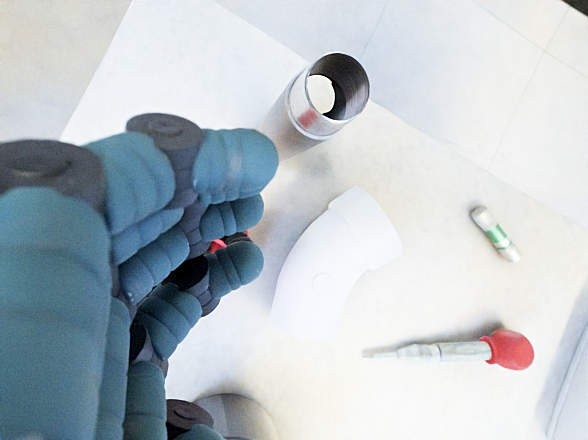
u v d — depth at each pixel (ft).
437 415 1.043
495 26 4.451
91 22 3.468
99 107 0.819
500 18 4.461
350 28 4.042
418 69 4.247
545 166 4.691
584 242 1.136
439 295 1.032
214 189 0.225
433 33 4.272
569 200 4.790
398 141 0.987
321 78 0.932
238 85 0.885
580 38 4.711
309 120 0.502
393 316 1.002
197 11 0.858
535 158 4.654
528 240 1.092
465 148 4.426
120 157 0.176
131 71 0.831
